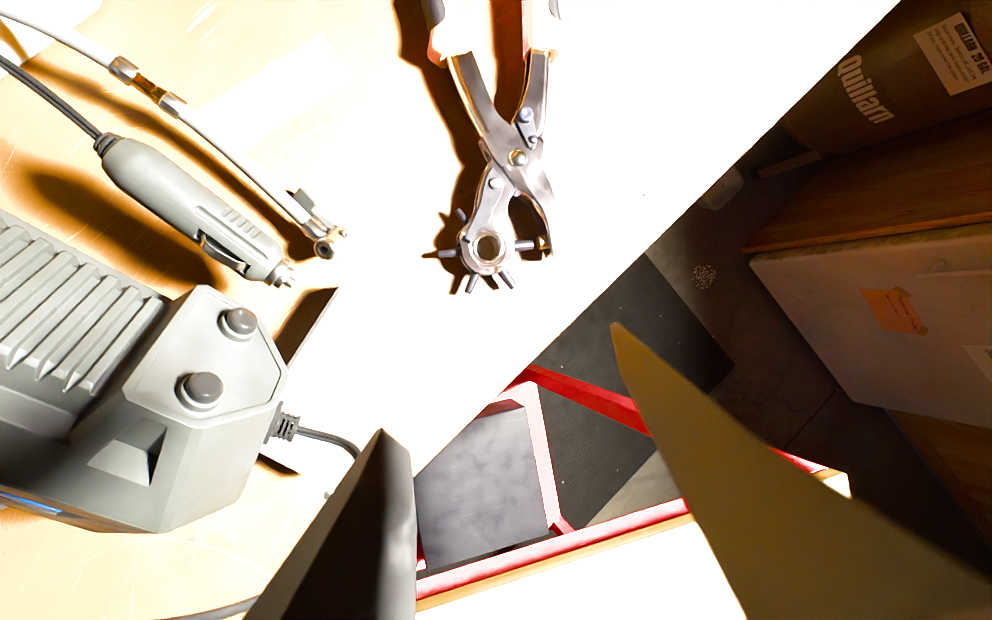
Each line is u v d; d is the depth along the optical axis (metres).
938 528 1.597
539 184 0.298
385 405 0.303
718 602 0.370
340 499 0.092
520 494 1.007
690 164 0.345
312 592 0.079
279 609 0.076
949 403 1.166
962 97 0.888
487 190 0.293
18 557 0.262
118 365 0.176
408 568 0.098
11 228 0.175
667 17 0.338
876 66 0.939
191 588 0.281
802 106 1.104
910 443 1.557
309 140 0.288
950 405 1.168
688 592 0.364
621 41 0.331
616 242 0.334
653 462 1.359
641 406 0.067
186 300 0.194
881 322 1.143
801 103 1.103
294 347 0.290
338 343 0.271
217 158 0.278
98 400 0.166
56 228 0.262
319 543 0.084
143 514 0.180
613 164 0.332
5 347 0.154
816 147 1.173
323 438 0.218
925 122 0.990
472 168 0.310
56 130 0.260
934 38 0.838
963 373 1.072
